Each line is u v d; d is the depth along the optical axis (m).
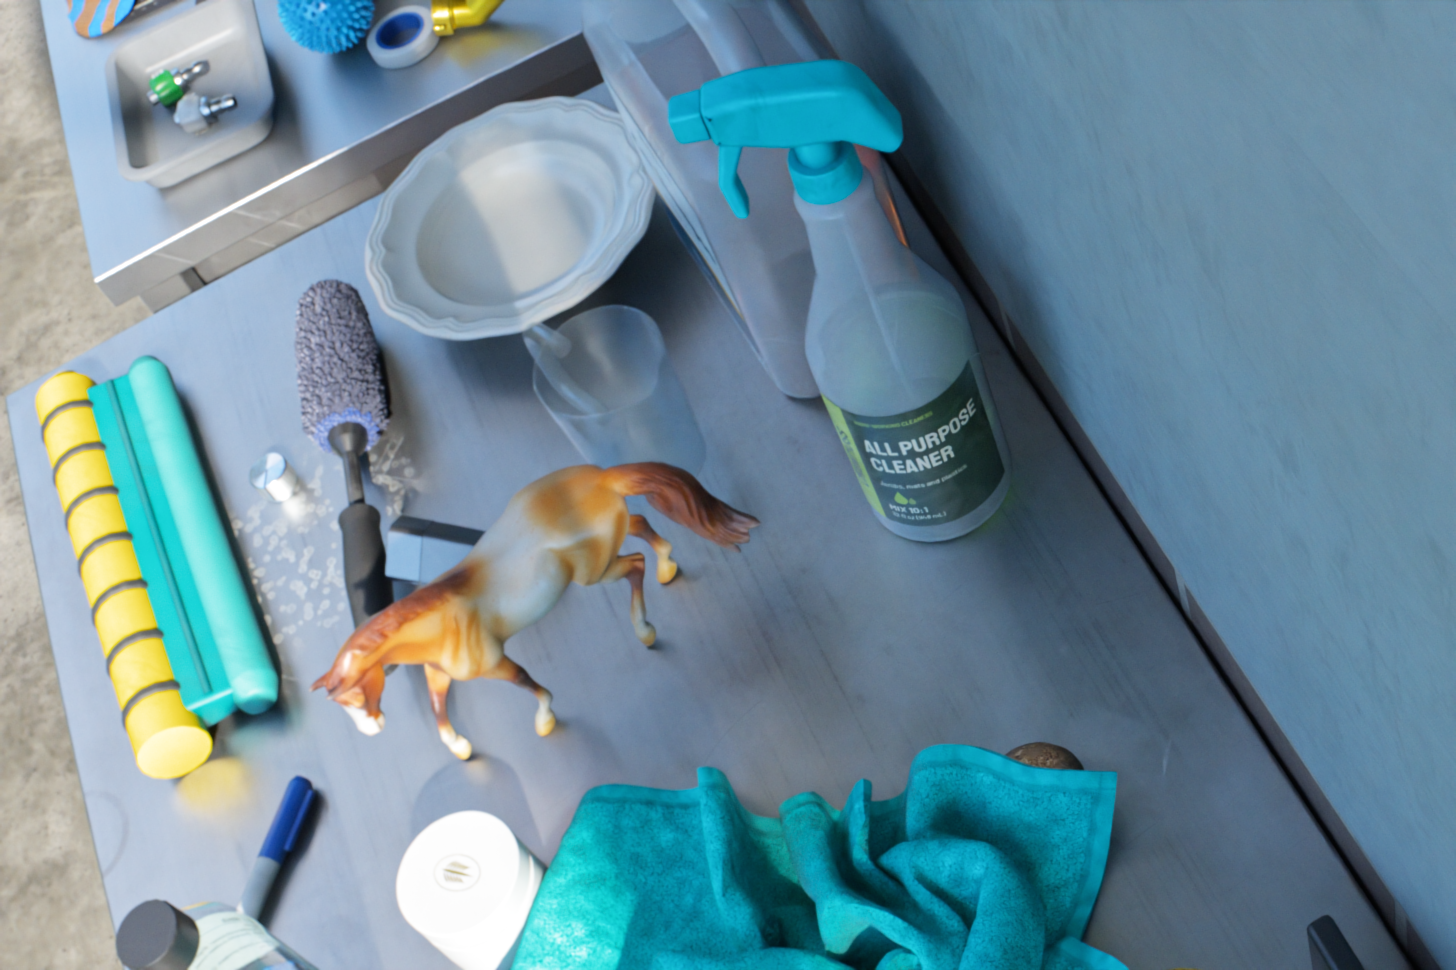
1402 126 0.453
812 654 1.013
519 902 0.900
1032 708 0.990
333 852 0.962
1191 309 0.735
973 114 0.908
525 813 0.970
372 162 1.262
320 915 0.943
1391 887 0.882
